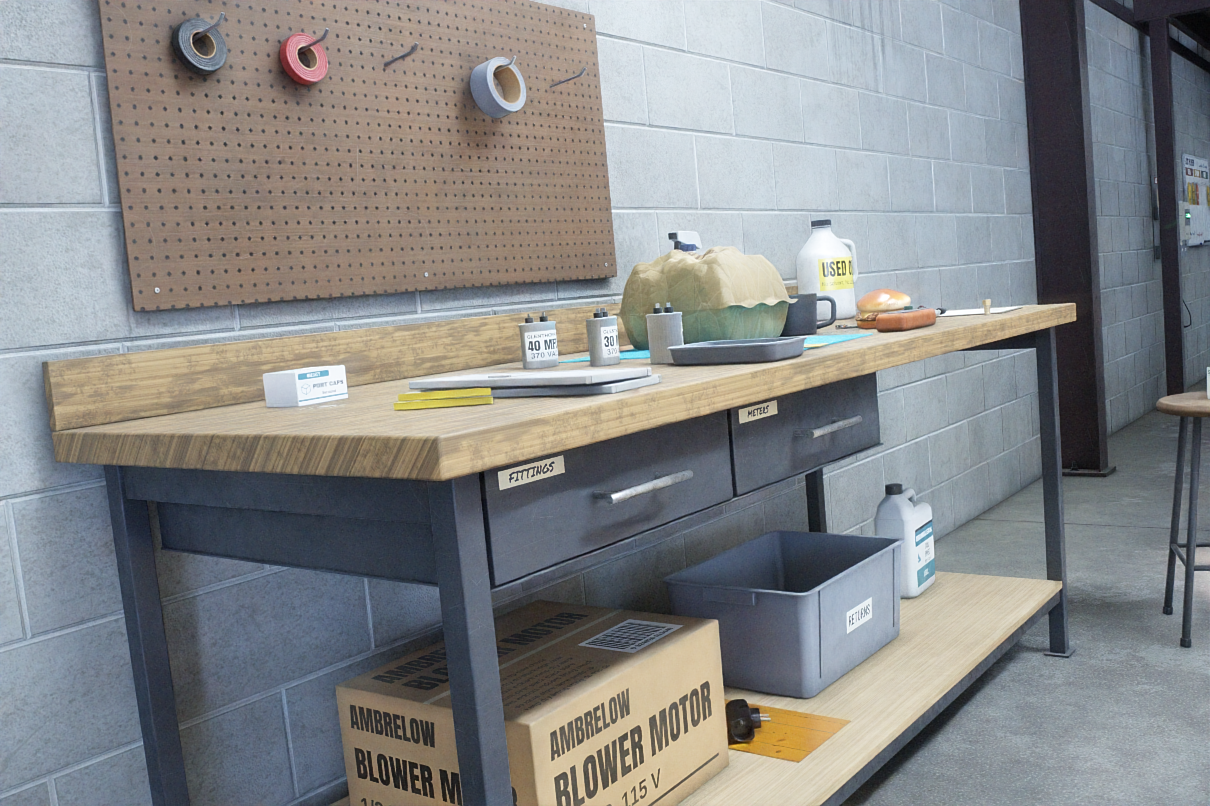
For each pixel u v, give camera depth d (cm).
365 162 202.2
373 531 131.2
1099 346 511.2
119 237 167.7
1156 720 240.2
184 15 173.4
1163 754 223.5
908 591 279.7
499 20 230.2
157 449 139.9
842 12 361.1
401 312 212.3
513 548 123.3
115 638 166.5
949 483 429.3
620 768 166.0
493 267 228.4
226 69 179.5
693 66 291.7
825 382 171.7
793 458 173.4
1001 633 247.4
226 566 181.8
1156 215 712.0
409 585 213.2
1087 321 512.1
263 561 145.3
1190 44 915.1
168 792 162.2
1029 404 507.5
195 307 177.8
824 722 206.8
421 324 210.7
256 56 184.0
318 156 194.0
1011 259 490.0
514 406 132.1
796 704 217.3
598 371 146.2
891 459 387.1
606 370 147.5
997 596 275.1
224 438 130.4
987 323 228.9
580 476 132.6
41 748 157.3
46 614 158.3
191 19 171.8
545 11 241.6
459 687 118.7
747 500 310.9
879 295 236.7
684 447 149.8
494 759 119.4
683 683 180.5
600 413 127.9
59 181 160.4
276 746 189.0
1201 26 802.0
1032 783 217.1
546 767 152.3
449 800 161.0
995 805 209.7
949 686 221.8
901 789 220.3
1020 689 265.9
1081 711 249.3
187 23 171.2
